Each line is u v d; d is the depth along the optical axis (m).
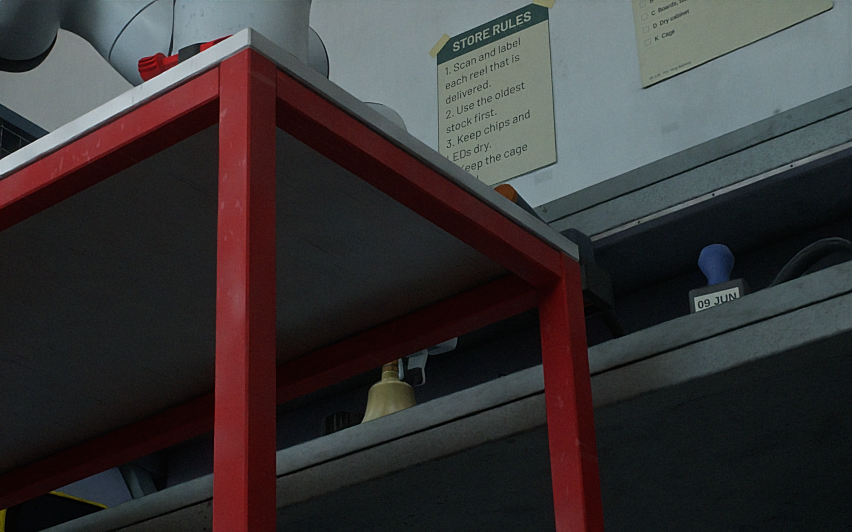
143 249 1.371
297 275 1.417
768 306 1.469
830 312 1.434
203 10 1.429
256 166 1.110
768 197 2.202
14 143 2.977
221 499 1.012
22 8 2.009
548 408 1.350
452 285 1.442
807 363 1.469
